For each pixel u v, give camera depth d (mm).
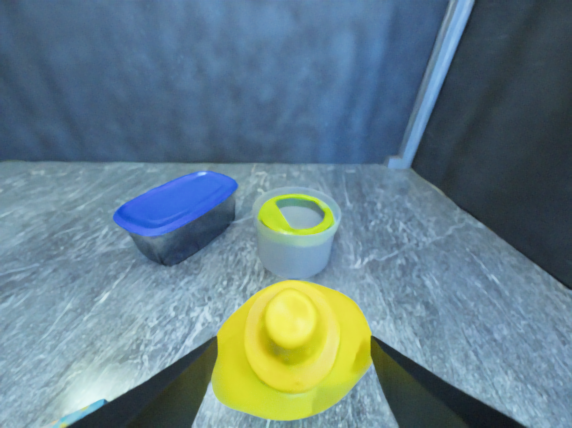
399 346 284
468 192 555
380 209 549
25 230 432
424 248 438
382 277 374
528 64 427
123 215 349
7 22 514
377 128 726
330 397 92
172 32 545
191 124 668
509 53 462
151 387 71
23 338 274
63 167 664
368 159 787
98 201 525
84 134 655
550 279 387
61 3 504
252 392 93
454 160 597
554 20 390
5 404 224
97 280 346
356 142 742
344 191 618
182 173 667
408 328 304
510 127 461
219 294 334
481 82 520
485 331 305
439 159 644
